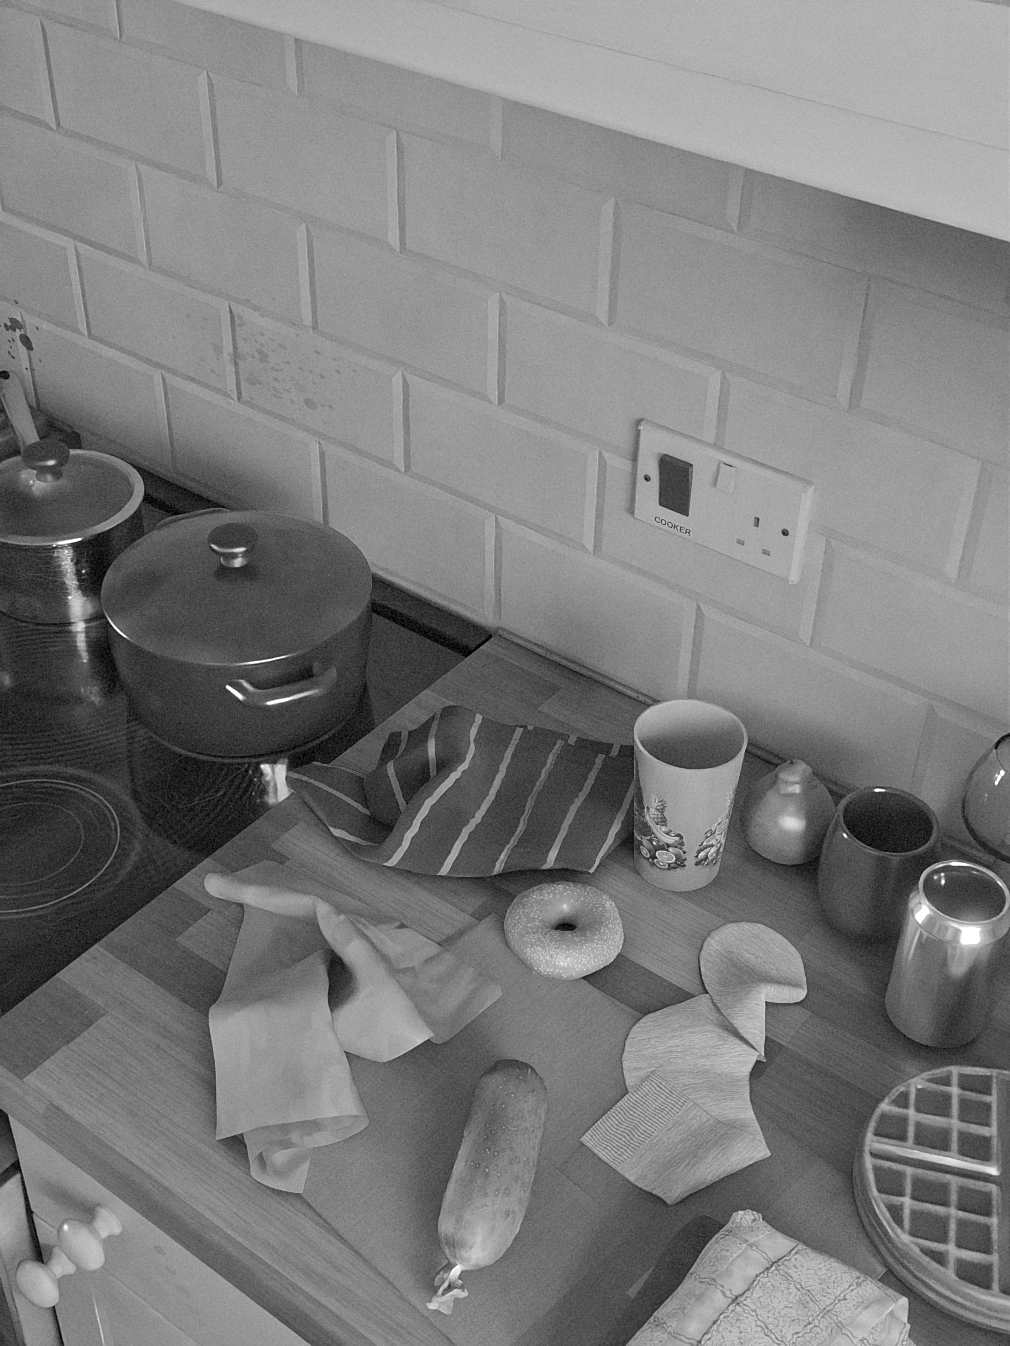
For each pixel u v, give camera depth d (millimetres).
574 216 1242
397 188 1338
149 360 1639
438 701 1441
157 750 1400
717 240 1177
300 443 1560
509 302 1322
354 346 1454
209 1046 1149
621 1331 964
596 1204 1054
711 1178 1058
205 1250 1051
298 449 1566
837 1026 1171
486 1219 997
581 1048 1148
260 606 1353
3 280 1721
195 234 1507
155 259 1558
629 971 1207
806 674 1321
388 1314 997
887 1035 1166
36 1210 1271
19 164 1612
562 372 1322
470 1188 1008
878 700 1289
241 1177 1069
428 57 894
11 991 1197
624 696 1450
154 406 1669
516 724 1418
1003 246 1052
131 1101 1113
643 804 1233
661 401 1276
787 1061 1147
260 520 1455
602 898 1225
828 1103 1121
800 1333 926
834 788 1355
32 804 1347
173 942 1222
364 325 1432
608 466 1341
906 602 1229
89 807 1346
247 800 1355
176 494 1692
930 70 699
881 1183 1023
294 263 1448
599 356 1292
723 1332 917
